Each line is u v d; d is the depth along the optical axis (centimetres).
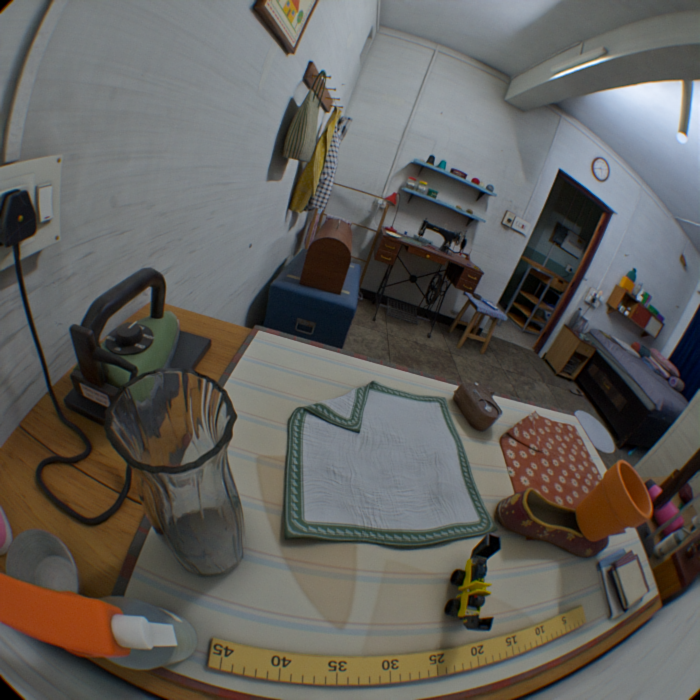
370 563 25.8
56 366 29.9
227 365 46.0
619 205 218.0
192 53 29.9
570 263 406.1
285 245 185.9
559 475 44.5
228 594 18.7
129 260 43.9
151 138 35.0
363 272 268.2
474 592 20.9
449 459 40.7
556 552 29.9
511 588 24.8
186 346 43.6
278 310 145.4
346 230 162.6
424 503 34.1
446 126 206.1
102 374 25.0
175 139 41.6
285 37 51.9
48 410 24.7
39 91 9.1
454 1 91.2
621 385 225.4
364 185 240.6
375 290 294.8
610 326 298.4
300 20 52.2
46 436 22.0
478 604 19.9
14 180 12.0
